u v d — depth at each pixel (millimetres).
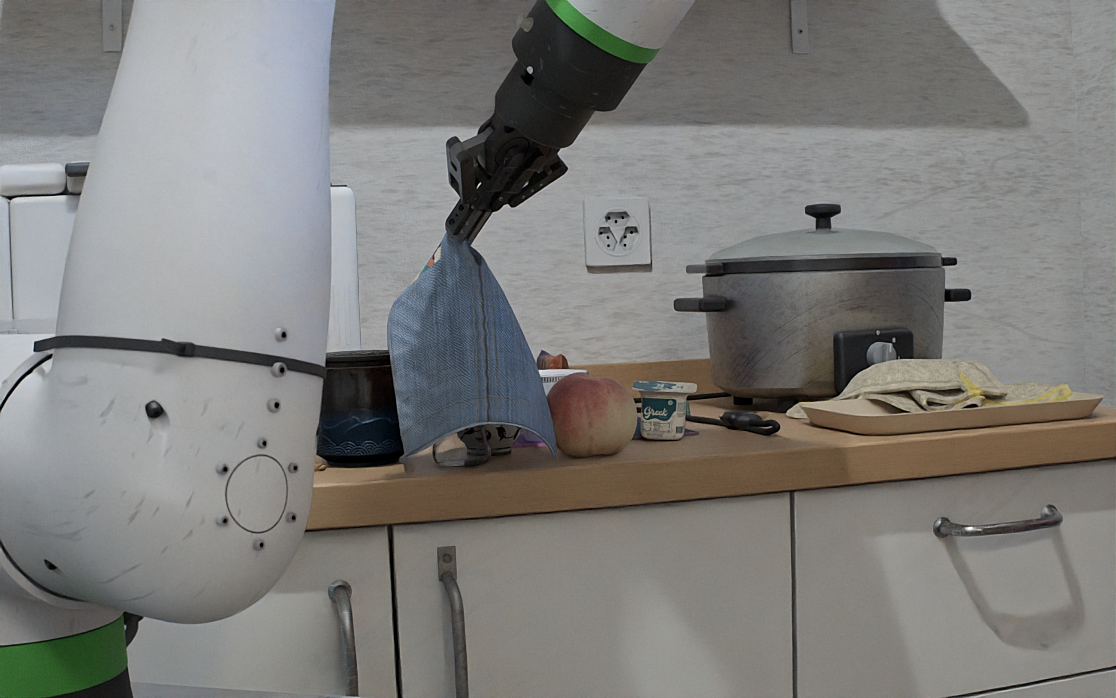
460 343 1197
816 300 1605
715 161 1917
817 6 1954
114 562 585
